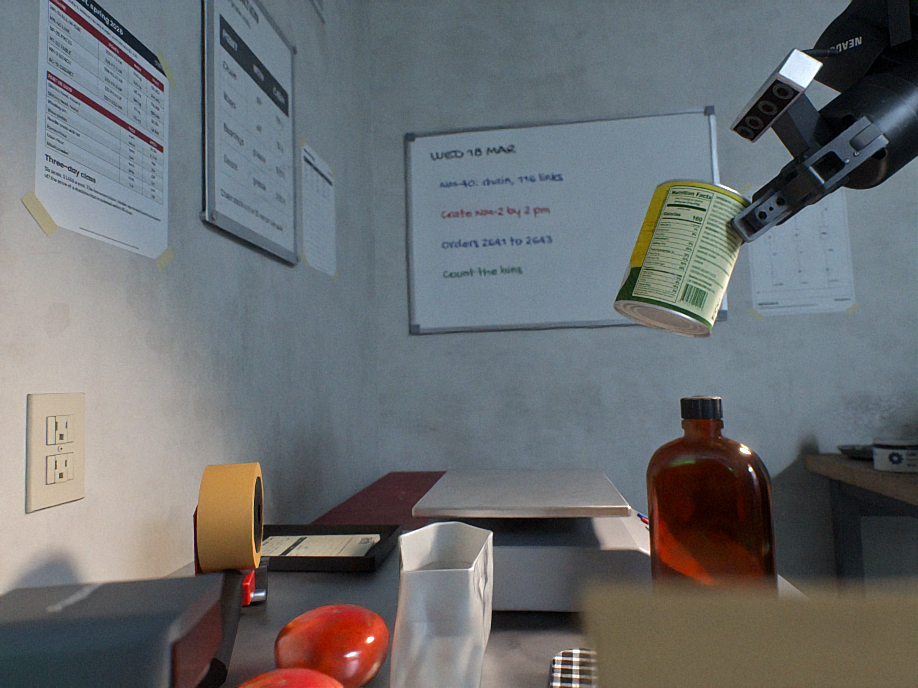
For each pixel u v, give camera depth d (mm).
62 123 626
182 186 843
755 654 62
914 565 1637
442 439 1832
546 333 1810
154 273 771
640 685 61
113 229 697
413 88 1914
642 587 68
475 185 1855
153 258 769
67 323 622
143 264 750
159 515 761
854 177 468
